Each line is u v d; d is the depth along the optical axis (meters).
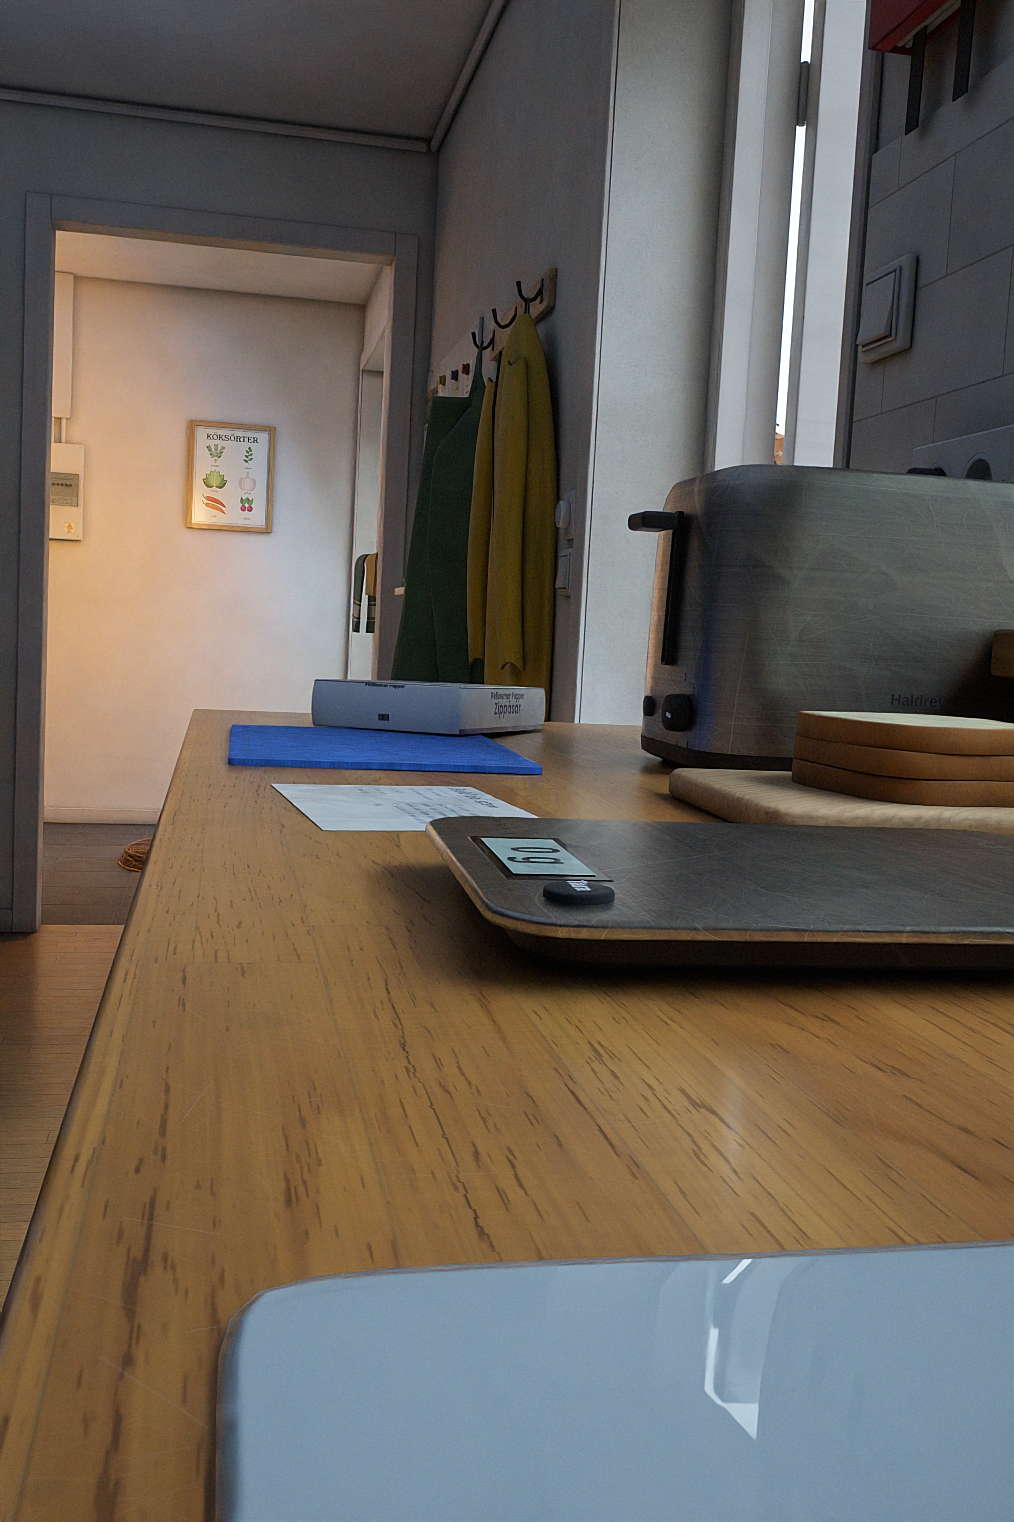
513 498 2.455
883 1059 0.277
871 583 0.806
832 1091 0.255
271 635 6.325
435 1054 0.265
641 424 2.258
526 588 2.488
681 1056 0.272
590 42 2.365
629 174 2.212
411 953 0.346
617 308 2.230
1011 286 1.046
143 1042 0.263
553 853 0.400
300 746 0.852
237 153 4.006
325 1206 0.194
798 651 0.801
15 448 3.961
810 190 2.173
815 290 2.181
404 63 3.547
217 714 1.149
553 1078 0.255
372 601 5.006
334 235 4.073
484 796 0.674
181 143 3.971
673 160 2.225
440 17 3.269
